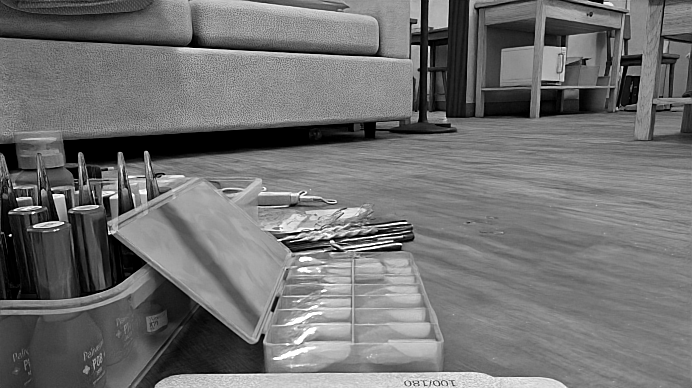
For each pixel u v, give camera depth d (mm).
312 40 1531
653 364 281
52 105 1111
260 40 1422
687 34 1449
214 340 318
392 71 1754
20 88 1069
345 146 1573
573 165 1058
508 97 3732
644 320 335
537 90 3082
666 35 1478
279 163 1188
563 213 637
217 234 346
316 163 1175
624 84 5123
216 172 1060
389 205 700
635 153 1242
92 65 1150
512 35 3645
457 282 407
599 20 3456
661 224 575
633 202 693
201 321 346
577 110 4387
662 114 3280
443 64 5097
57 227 234
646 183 834
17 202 363
